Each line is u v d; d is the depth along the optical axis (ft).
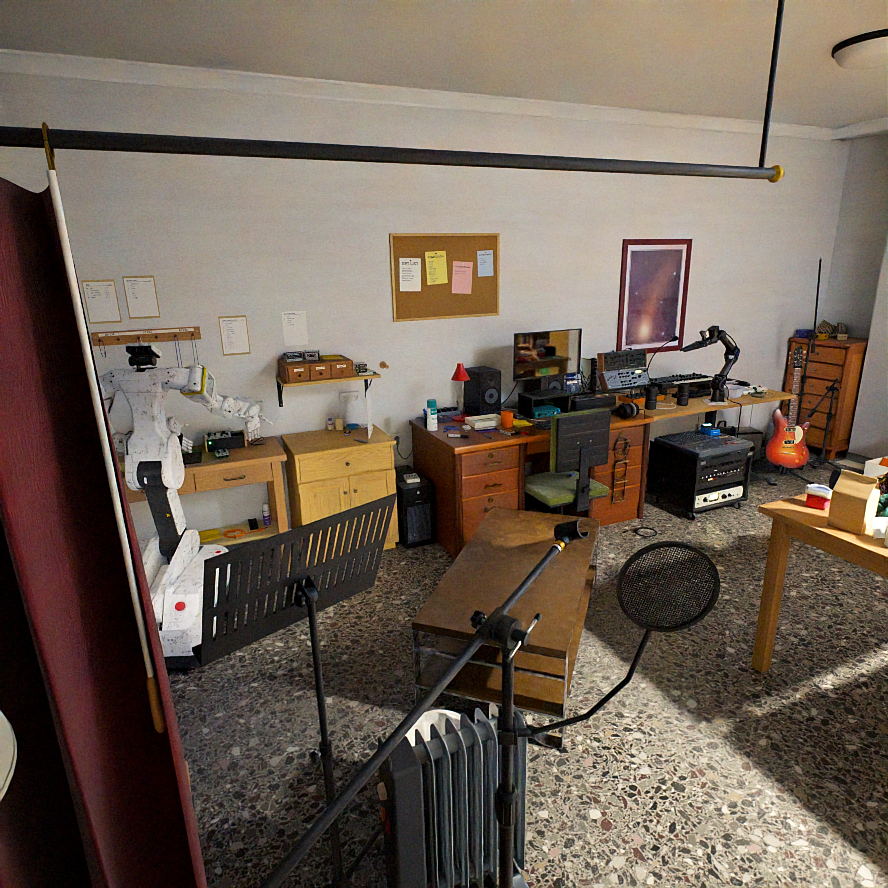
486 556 9.272
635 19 8.640
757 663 8.729
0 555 3.101
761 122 15.363
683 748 7.393
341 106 11.498
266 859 6.138
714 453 13.389
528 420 13.250
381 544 5.044
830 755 7.234
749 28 9.092
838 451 18.366
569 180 13.863
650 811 6.562
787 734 7.568
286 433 12.704
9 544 2.466
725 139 15.355
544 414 13.432
